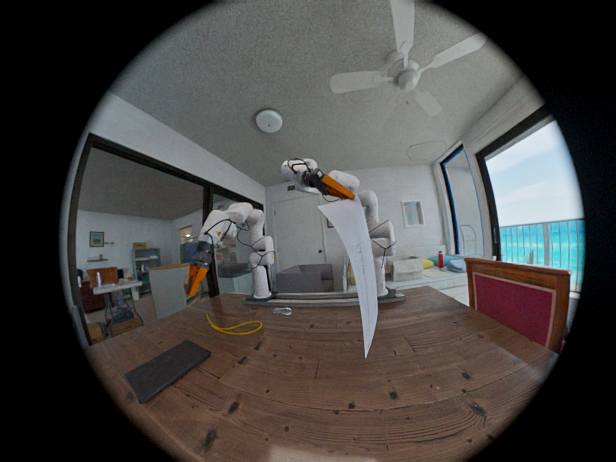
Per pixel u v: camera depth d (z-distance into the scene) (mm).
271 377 272
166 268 1608
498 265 361
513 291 299
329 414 176
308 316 614
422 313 482
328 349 380
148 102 464
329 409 186
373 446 107
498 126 676
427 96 625
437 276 1276
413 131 1279
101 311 1077
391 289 763
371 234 701
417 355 285
